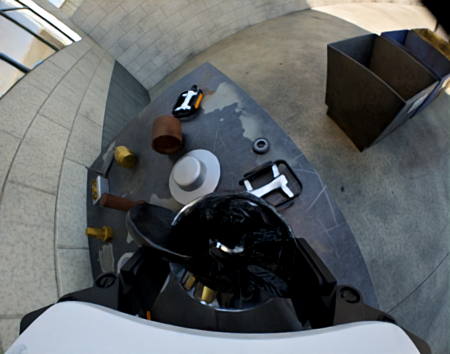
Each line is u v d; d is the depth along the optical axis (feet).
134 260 0.215
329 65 1.875
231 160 0.941
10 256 0.698
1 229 0.687
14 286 0.629
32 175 1.146
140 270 0.210
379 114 1.503
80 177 1.817
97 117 2.647
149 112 1.503
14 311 0.527
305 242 0.247
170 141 1.086
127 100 4.409
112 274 0.194
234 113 1.008
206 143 1.055
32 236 0.973
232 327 0.723
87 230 1.126
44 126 1.416
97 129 2.527
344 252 0.573
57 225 1.281
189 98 1.190
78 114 2.141
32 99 1.225
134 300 0.197
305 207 0.704
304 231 0.684
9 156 0.885
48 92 1.534
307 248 0.228
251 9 4.388
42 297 0.820
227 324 0.738
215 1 3.858
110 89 3.621
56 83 1.725
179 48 5.853
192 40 5.631
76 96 2.199
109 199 0.883
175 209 1.049
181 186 0.920
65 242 1.292
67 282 1.117
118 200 0.946
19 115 1.021
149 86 7.247
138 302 0.207
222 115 1.050
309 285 0.185
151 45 5.235
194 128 1.140
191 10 4.125
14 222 0.833
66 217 1.419
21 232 0.876
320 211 0.666
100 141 2.493
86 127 2.253
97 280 0.177
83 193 1.774
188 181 0.887
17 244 0.801
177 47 5.772
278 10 4.380
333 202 0.643
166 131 0.968
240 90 1.033
